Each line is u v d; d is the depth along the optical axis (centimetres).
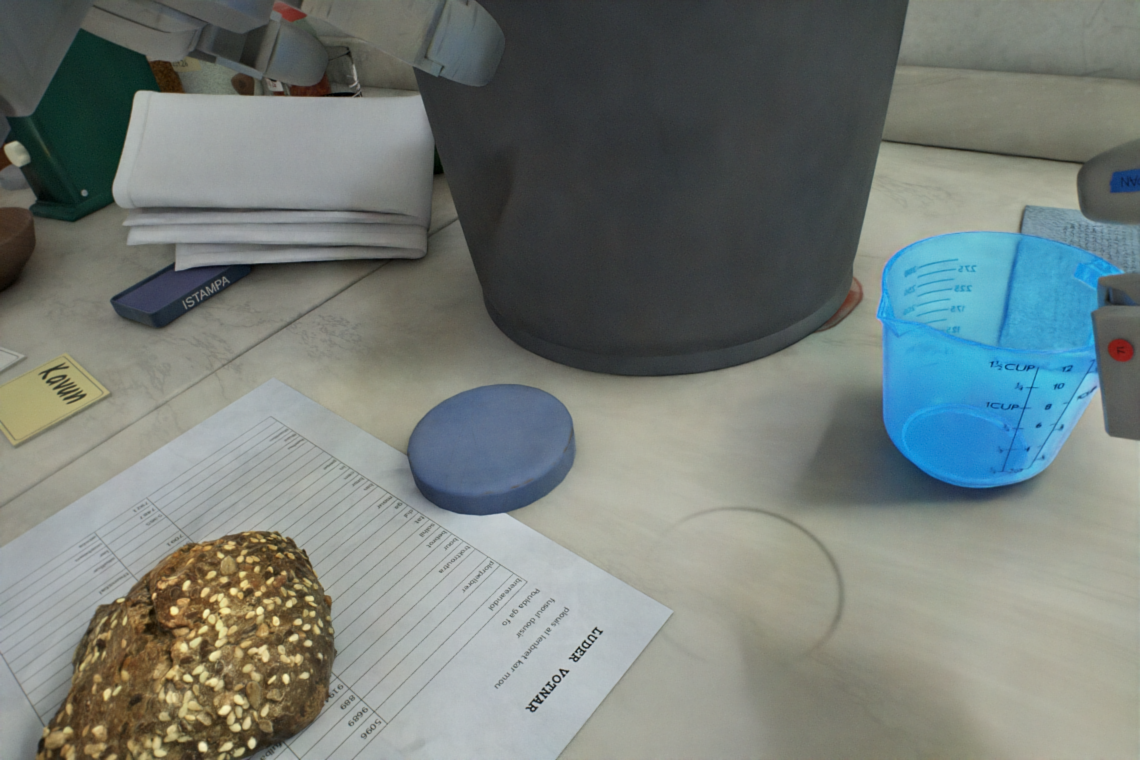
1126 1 50.5
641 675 27.6
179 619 26.9
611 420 39.3
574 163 34.1
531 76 32.1
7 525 38.8
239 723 25.6
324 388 45.1
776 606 29.1
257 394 45.3
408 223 55.8
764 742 25.0
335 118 57.4
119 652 26.8
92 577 35.0
